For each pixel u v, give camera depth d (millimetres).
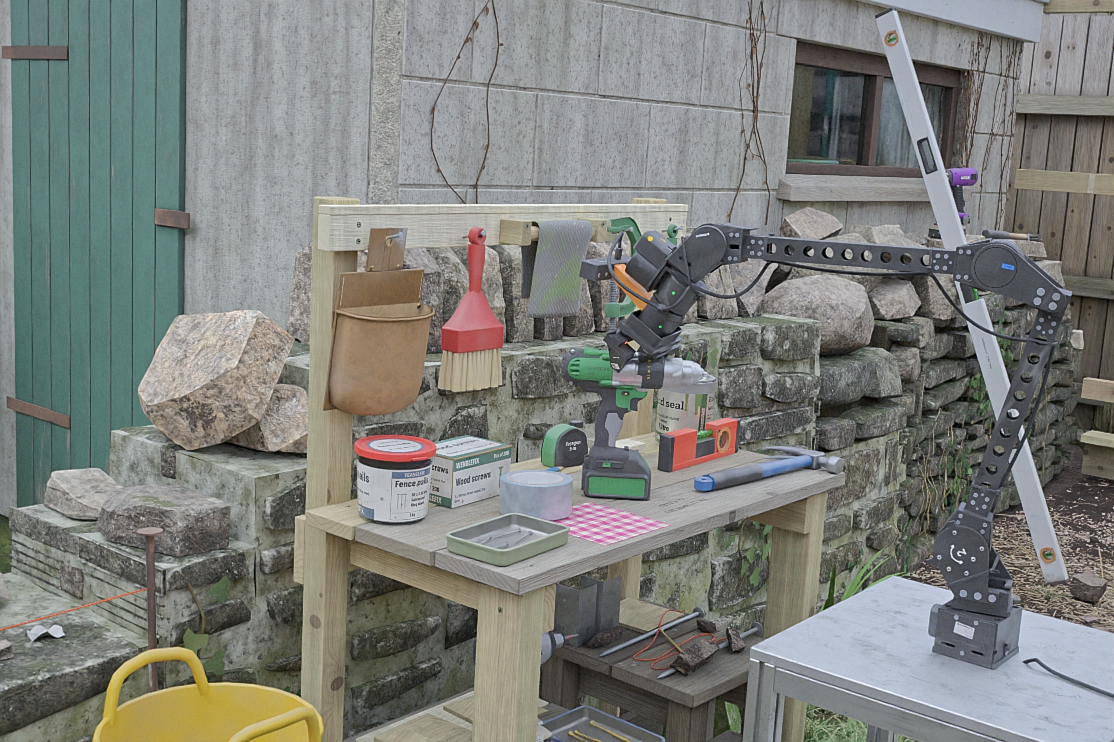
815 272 3641
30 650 1908
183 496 2096
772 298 3432
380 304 1905
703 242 1911
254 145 3102
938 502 4130
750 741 1869
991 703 1708
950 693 1732
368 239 1874
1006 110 5229
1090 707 1713
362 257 2359
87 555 2067
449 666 2464
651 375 2016
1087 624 3632
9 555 2227
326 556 1940
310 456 1936
